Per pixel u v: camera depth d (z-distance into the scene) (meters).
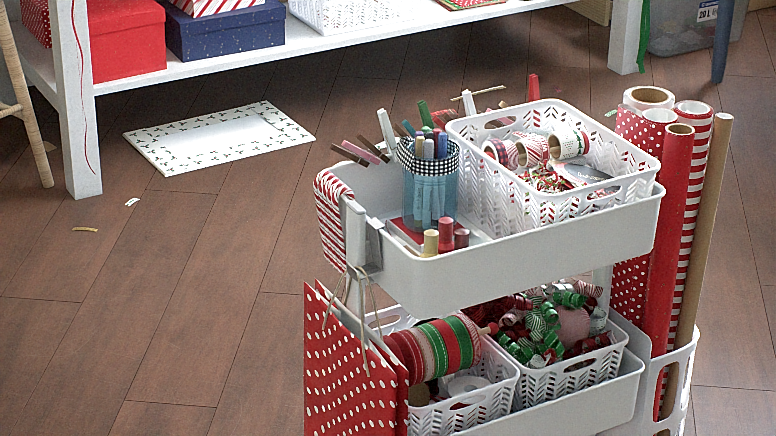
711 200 2.117
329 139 3.926
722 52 4.251
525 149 2.045
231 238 3.445
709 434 2.803
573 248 1.951
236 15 3.740
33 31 3.874
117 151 3.843
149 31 3.622
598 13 4.700
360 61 4.405
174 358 3.003
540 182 1.991
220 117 4.024
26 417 2.817
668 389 2.265
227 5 3.752
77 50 3.435
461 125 2.097
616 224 1.972
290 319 3.140
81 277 3.279
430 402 2.199
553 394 2.100
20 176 3.709
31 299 3.194
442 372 2.069
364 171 2.066
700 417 2.851
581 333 2.144
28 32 3.901
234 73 4.311
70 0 3.373
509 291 1.928
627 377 2.111
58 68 3.469
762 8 4.865
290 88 4.220
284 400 2.881
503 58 4.444
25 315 3.137
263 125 3.986
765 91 4.257
